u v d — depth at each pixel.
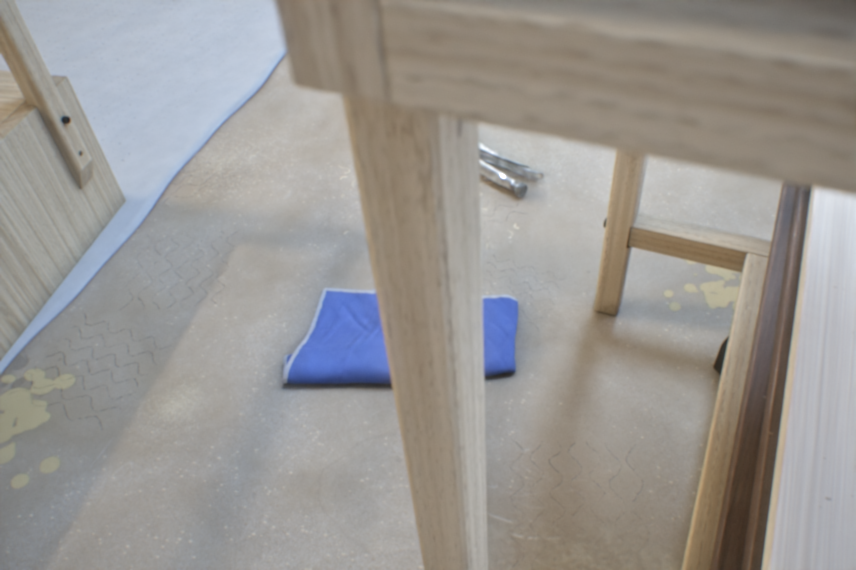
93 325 0.805
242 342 0.776
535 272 0.818
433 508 0.298
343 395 0.723
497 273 0.820
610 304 0.758
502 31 0.101
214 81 1.117
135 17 1.273
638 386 0.709
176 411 0.722
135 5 1.303
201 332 0.789
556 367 0.730
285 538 0.628
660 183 0.905
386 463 0.670
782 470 0.404
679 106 0.098
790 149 0.096
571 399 0.704
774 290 0.590
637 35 0.094
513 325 0.753
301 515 0.641
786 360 0.517
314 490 0.657
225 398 0.729
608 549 0.605
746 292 0.616
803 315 0.474
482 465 0.296
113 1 1.319
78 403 0.736
